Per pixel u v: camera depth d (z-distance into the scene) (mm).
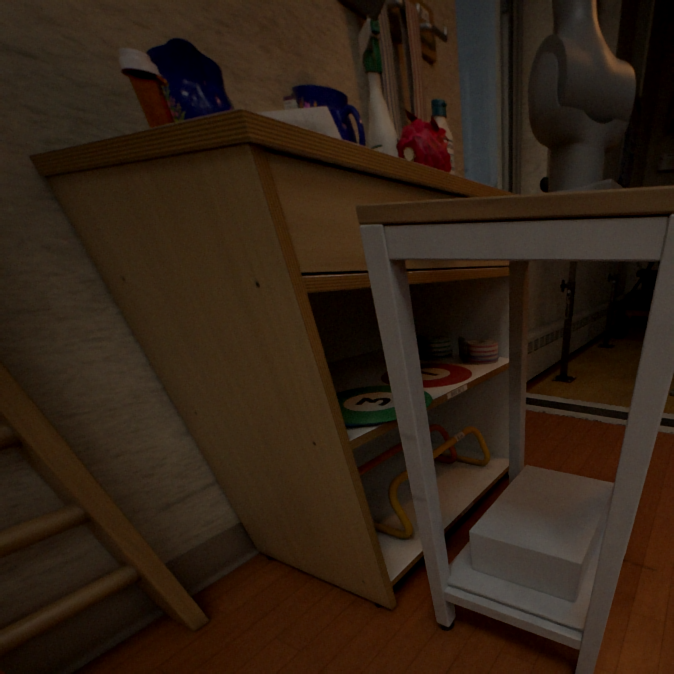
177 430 762
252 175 382
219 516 881
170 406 741
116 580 656
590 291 3141
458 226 337
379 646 749
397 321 416
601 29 2289
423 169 559
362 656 730
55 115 532
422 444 517
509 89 1712
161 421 734
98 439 659
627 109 406
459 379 865
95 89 558
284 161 400
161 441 742
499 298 990
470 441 1306
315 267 461
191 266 494
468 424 1268
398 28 951
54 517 569
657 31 2955
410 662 720
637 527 1082
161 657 727
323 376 507
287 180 407
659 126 3546
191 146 390
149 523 759
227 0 663
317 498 686
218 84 552
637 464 392
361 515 652
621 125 411
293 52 774
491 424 1227
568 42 351
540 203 301
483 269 795
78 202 523
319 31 807
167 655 731
